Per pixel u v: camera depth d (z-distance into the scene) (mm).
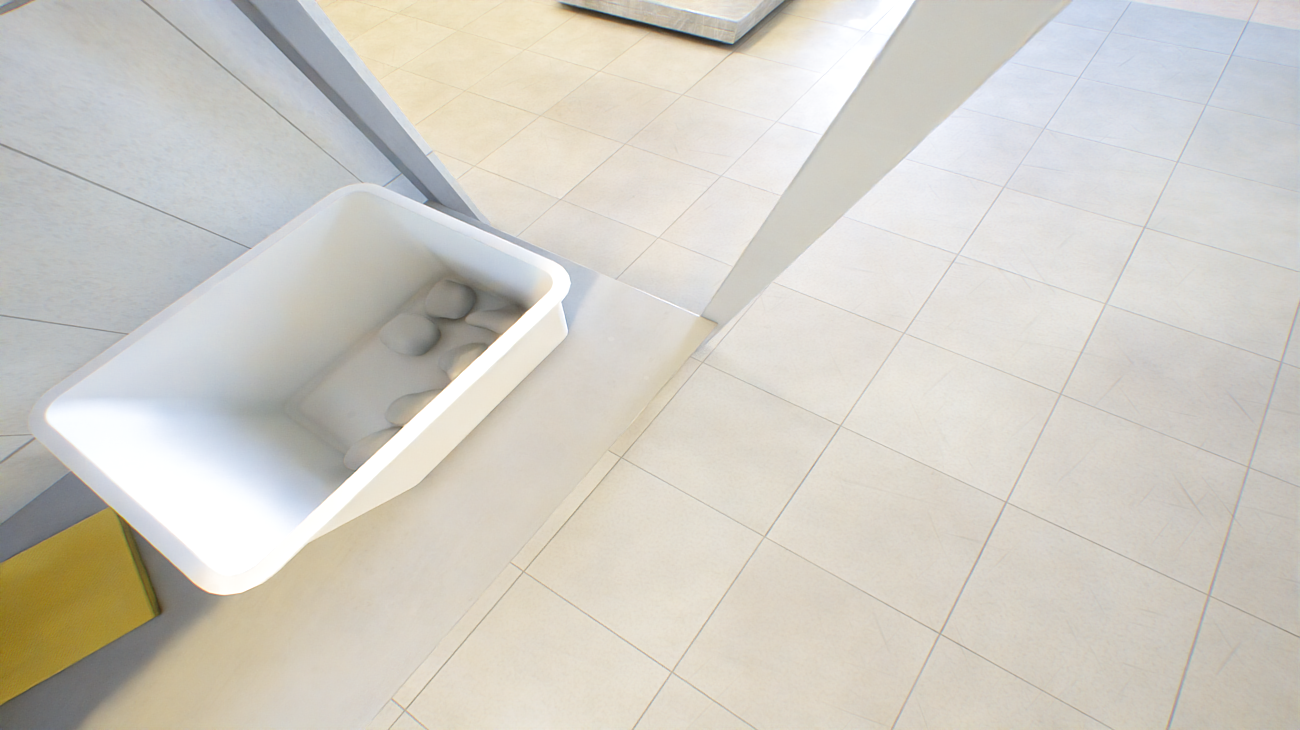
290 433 358
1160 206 678
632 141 820
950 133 775
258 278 295
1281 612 450
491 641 485
